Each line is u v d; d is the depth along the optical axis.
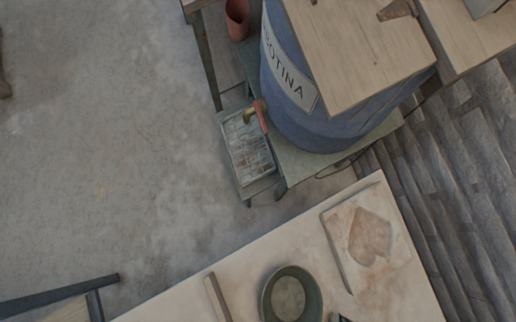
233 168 1.137
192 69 1.575
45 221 1.390
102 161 1.458
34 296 0.820
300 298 0.641
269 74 0.696
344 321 0.592
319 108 0.601
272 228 1.420
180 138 1.496
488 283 0.822
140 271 1.360
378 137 0.896
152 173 1.455
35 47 1.572
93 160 1.458
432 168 0.903
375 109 0.567
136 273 1.358
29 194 1.413
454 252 0.928
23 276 1.337
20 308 0.758
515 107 0.591
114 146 1.476
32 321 1.300
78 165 1.450
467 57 0.381
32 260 1.353
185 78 1.563
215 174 1.464
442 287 1.050
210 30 1.447
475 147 0.721
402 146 1.023
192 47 1.602
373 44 0.396
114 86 1.541
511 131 0.616
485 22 0.394
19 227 1.380
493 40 0.388
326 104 0.377
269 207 1.440
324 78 0.383
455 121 0.758
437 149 0.855
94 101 1.521
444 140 0.816
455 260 0.935
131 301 1.332
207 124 1.515
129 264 1.364
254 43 0.947
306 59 0.390
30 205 1.403
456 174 0.814
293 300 0.640
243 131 1.164
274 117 0.830
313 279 0.583
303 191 1.462
